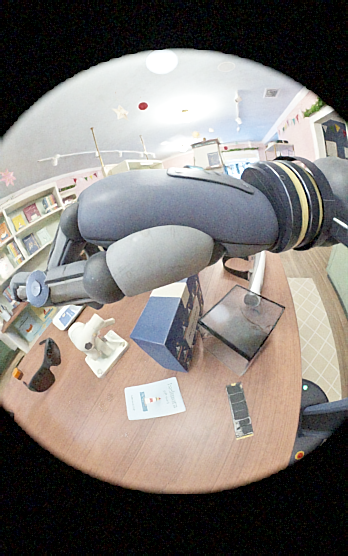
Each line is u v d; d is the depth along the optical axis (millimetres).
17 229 733
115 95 670
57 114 497
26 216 802
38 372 136
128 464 54
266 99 861
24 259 857
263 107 1144
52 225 1149
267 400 104
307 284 1184
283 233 56
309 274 1281
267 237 56
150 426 108
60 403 122
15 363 960
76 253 55
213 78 589
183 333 157
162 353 130
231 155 4511
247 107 1266
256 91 719
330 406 145
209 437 86
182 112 1489
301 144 1255
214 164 1185
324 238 52
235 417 99
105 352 200
